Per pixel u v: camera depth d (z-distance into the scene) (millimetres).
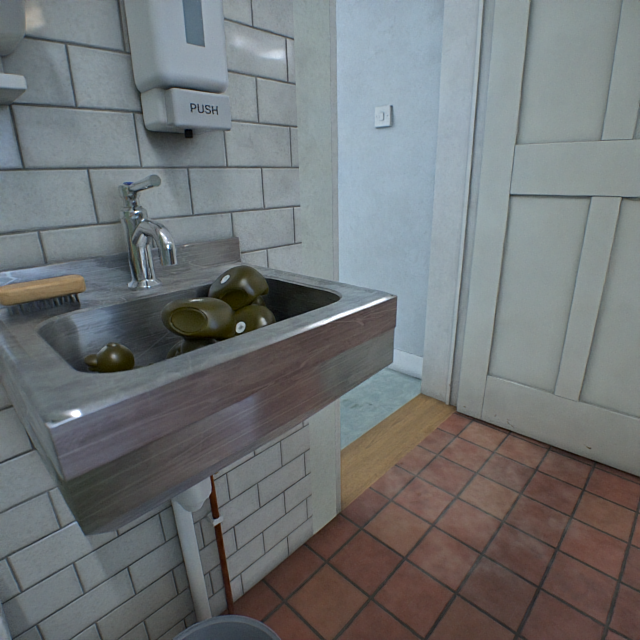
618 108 1104
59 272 532
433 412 1751
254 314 542
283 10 707
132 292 558
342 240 2189
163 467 322
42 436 285
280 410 409
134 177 590
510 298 1470
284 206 811
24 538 583
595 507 1213
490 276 1485
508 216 1398
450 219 1583
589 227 1233
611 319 1269
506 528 1154
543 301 1395
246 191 738
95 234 569
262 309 547
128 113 564
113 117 551
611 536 1109
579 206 1246
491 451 1489
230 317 463
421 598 964
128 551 719
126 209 535
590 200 1222
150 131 592
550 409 1464
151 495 319
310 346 418
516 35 1219
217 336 450
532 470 1383
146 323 546
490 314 1524
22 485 567
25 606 603
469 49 1366
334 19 795
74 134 522
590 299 1284
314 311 458
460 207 1542
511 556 1065
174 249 506
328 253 936
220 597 924
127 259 594
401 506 1249
